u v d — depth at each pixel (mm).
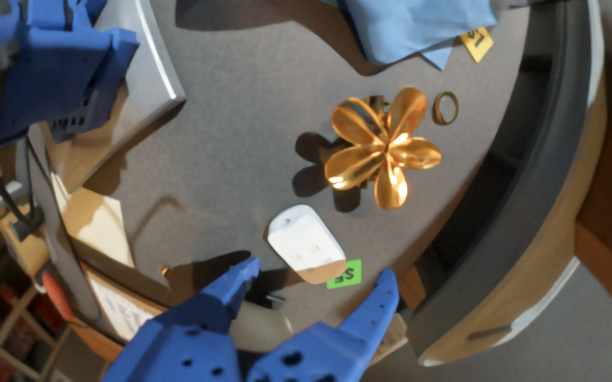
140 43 71
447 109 104
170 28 82
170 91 84
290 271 153
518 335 203
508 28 72
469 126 107
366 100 88
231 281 89
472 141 112
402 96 75
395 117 80
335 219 134
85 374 1009
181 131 108
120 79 75
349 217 134
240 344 86
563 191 56
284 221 128
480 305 91
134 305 180
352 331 59
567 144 54
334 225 136
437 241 179
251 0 79
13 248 94
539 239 68
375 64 95
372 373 541
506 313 135
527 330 188
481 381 215
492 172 137
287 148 114
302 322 186
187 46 88
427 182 124
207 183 122
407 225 138
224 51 91
